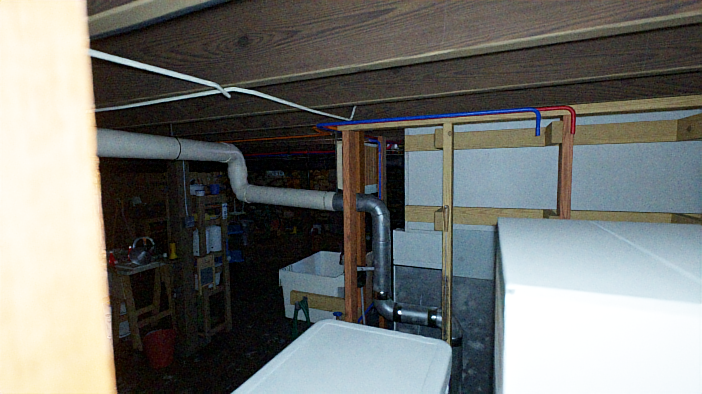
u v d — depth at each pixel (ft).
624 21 1.936
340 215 31.054
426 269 6.491
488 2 2.213
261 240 28.784
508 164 5.590
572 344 0.963
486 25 2.229
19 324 0.442
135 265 11.367
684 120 4.375
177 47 3.385
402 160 10.104
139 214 24.226
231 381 9.561
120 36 3.722
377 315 9.981
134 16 1.740
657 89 4.037
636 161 4.899
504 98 4.716
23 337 0.446
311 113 5.990
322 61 2.740
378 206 6.069
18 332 0.441
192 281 11.198
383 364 2.467
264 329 12.661
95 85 3.973
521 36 2.152
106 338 0.541
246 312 14.210
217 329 12.233
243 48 3.052
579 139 5.021
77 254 0.501
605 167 5.055
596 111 4.307
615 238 1.639
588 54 3.127
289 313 7.776
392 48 2.497
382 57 2.534
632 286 0.989
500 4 2.186
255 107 4.729
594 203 5.148
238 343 11.663
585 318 0.945
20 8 0.436
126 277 11.242
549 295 0.977
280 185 33.701
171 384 9.471
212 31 3.183
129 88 3.732
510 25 2.172
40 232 0.460
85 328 0.513
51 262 0.472
